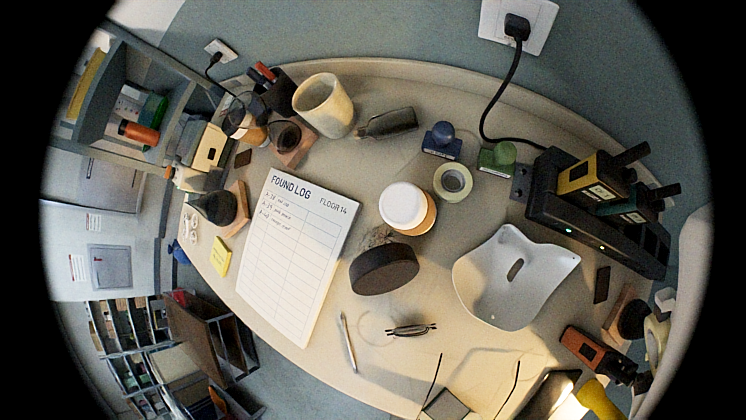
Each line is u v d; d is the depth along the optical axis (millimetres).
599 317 165
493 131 255
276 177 335
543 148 225
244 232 365
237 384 1320
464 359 233
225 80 428
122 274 901
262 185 362
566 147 217
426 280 263
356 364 275
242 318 353
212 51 261
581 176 128
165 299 1134
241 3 145
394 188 178
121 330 893
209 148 344
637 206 80
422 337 255
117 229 784
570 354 174
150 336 1398
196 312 1322
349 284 292
